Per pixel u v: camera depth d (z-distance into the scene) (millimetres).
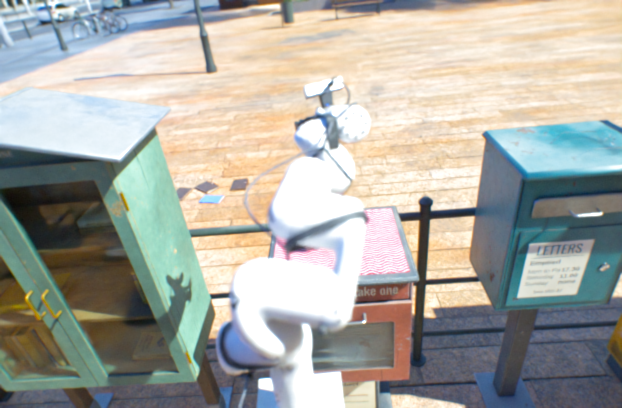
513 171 1211
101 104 1317
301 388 851
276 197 595
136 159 1240
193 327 1594
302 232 565
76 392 1904
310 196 580
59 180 1103
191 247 1641
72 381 1588
